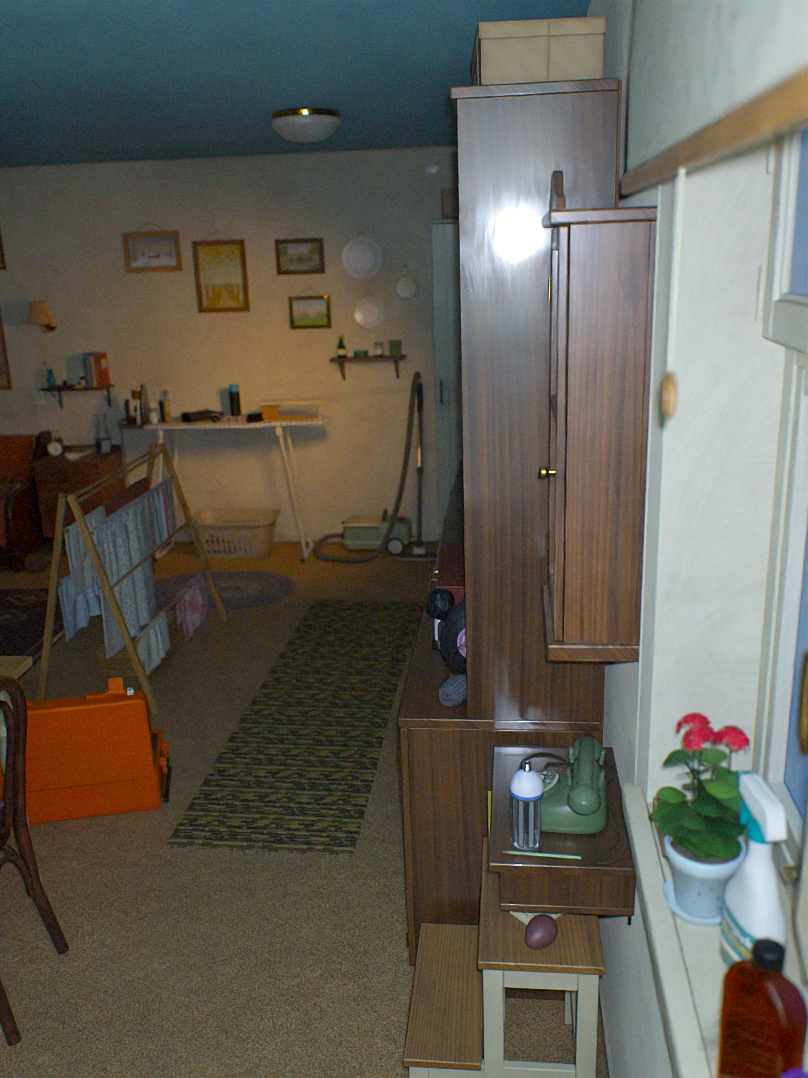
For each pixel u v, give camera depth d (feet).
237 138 15.790
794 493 4.494
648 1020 5.325
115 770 10.501
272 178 18.852
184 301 19.754
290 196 18.916
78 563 13.158
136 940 8.922
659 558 4.952
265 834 10.446
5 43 8.290
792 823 4.573
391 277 19.167
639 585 5.500
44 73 9.686
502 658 7.165
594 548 5.464
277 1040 7.731
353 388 19.912
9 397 20.778
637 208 4.856
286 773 11.650
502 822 6.284
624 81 6.381
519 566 6.938
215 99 11.718
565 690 7.187
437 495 20.397
